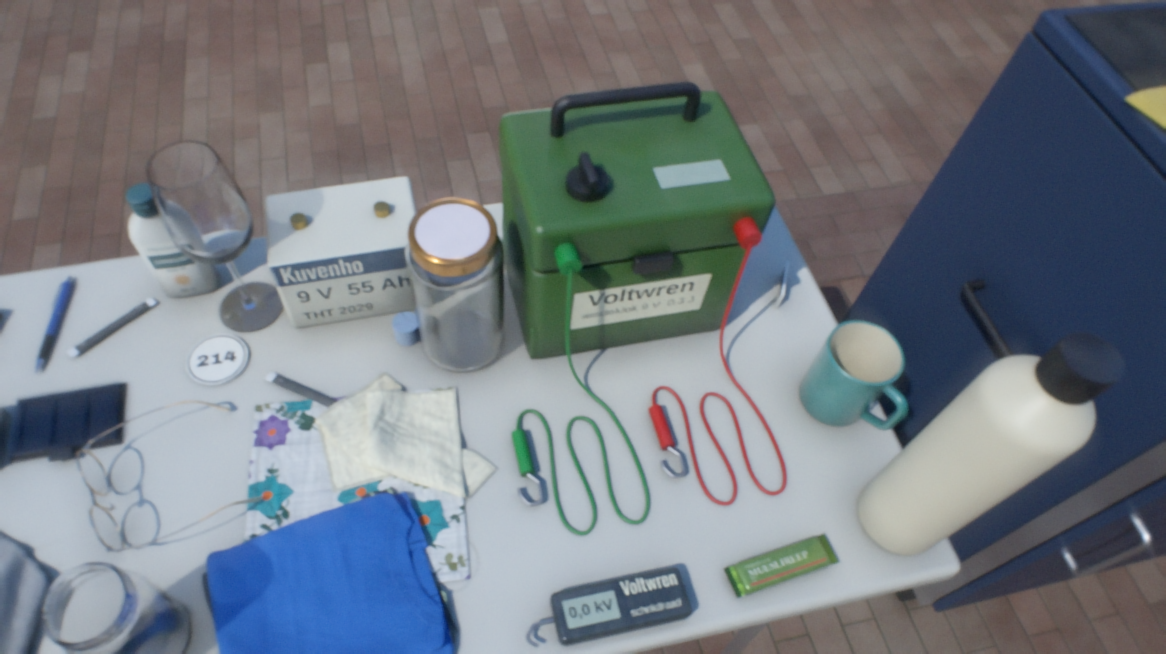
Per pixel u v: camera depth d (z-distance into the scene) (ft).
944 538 2.290
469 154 6.730
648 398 2.690
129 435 2.541
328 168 6.581
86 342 2.698
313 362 2.718
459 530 2.403
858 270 6.187
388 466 2.460
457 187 6.511
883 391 2.439
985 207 3.380
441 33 7.649
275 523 2.393
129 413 2.584
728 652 4.050
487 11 7.876
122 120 6.825
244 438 2.551
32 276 2.877
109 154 6.591
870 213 6.533
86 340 2.703
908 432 4.252
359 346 2.760
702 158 2.319
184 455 2.510
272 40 7.504
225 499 2.436
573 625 2.196
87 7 7.711
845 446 2.619
